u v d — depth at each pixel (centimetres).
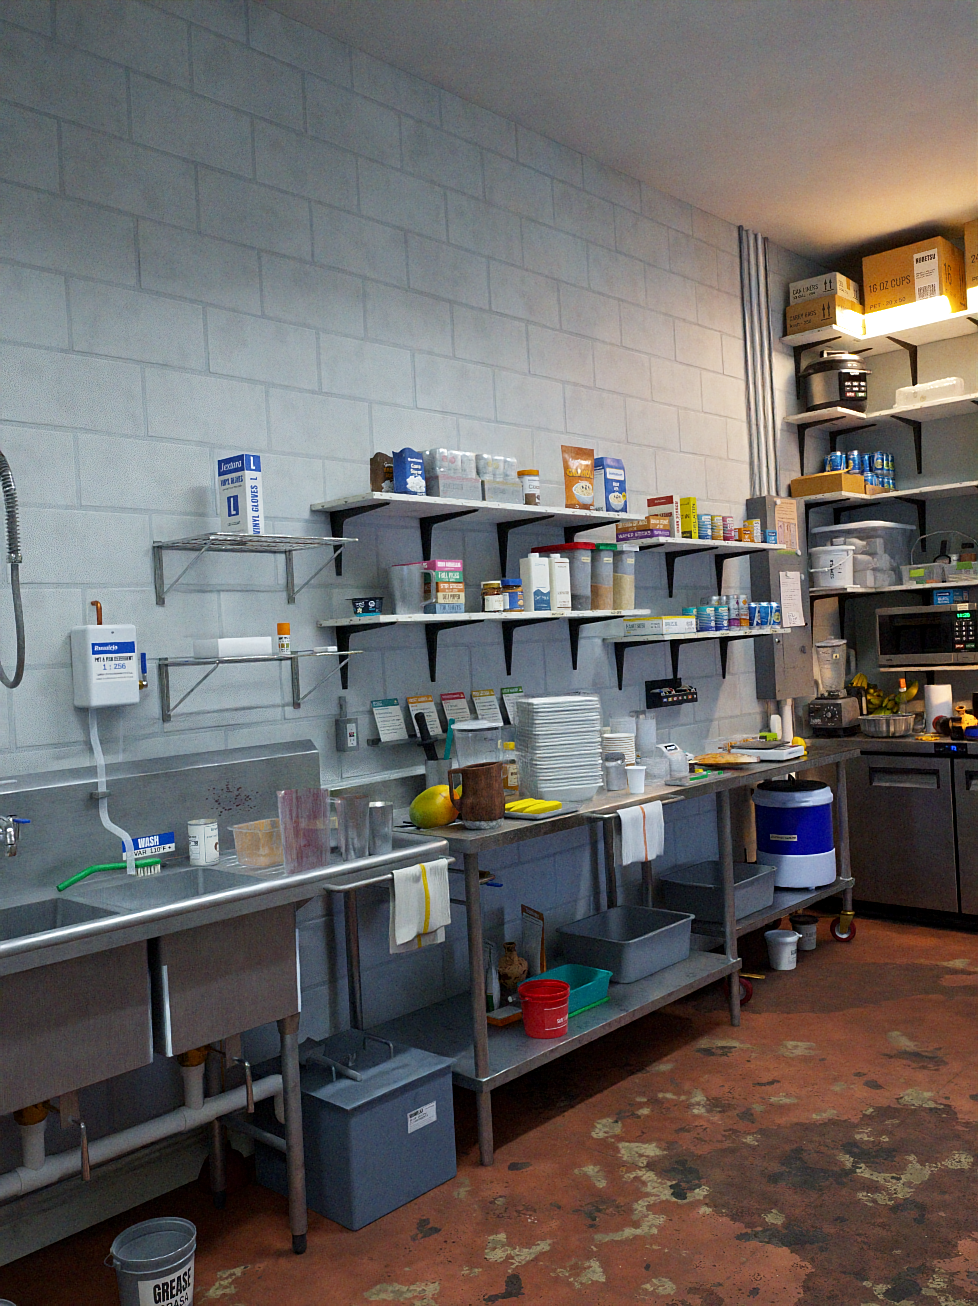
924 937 493.0
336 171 352.6
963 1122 309.8
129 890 273.0
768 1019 399.7
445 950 374.2
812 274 594.1
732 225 533.8
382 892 354.7
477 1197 282.1
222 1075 296.2
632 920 419.0
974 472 568.2
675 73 387.8
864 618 611.3
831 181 489.2
